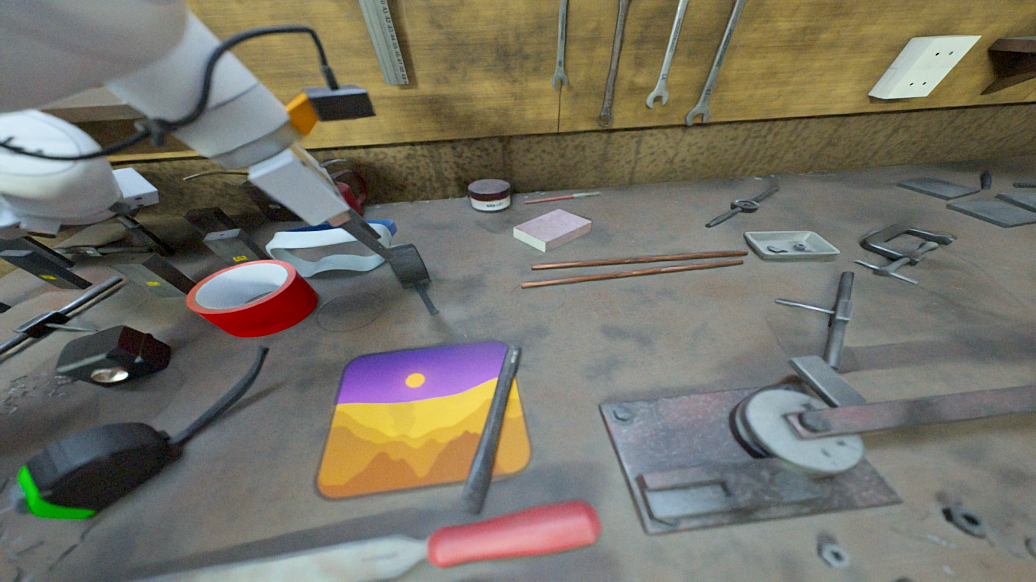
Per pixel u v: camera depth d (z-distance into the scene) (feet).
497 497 0.819
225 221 1.692
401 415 0.987
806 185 2.125
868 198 1.958
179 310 1.404
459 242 1.744
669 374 1.074
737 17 1.433
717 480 0.735
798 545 0.726
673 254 1.590
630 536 0.749
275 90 1.538
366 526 0.782
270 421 0.997
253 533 0.779
